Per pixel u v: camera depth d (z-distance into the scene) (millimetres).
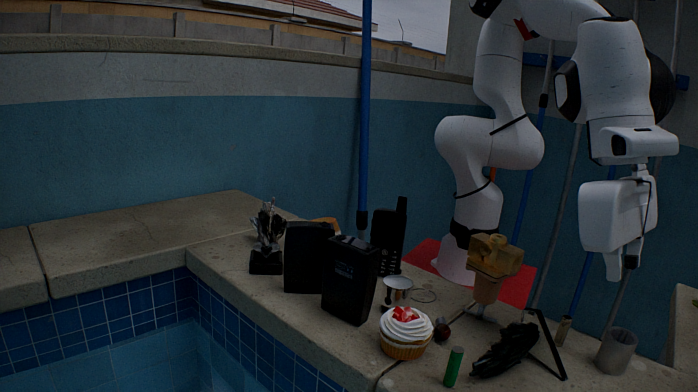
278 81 1126
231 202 989
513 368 457
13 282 515
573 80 469
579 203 403
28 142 696
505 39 831
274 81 1116
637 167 462
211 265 668
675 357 459
